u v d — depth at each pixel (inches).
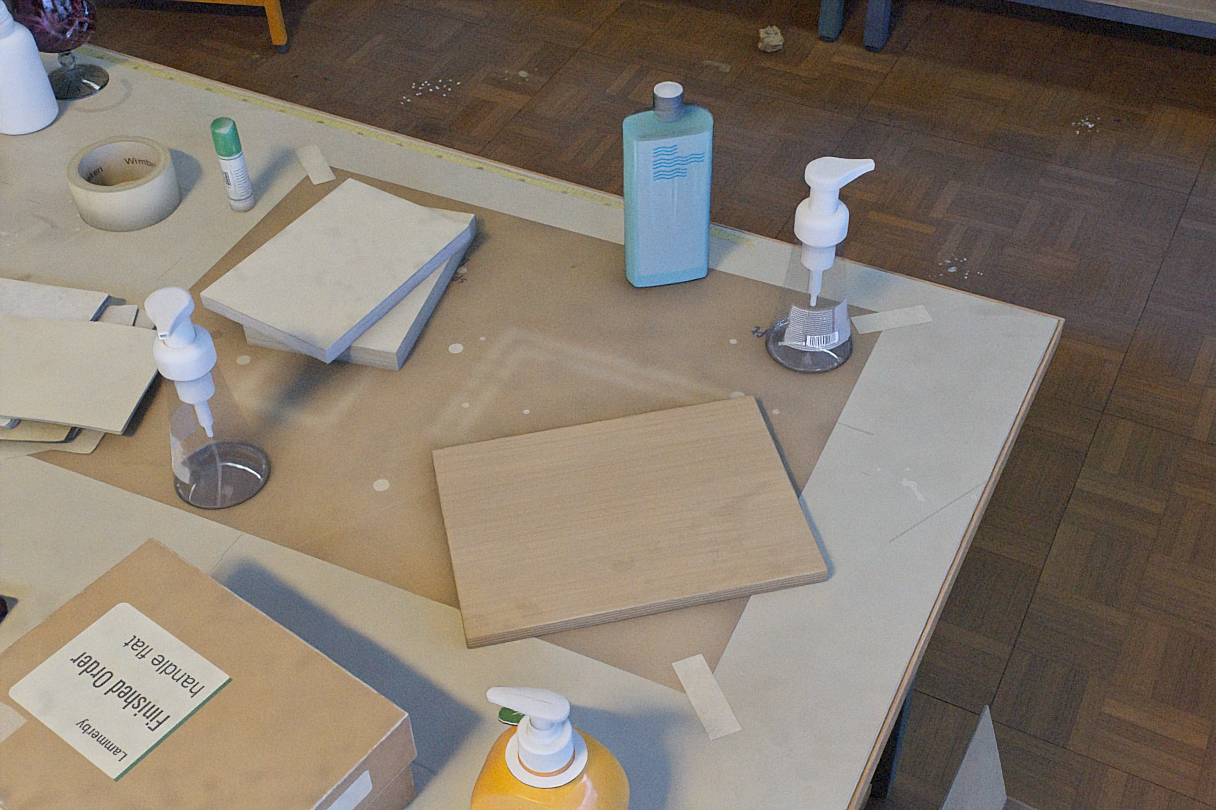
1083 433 89.87
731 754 40.38
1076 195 106.96
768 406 50.01
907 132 113.28
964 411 49.63
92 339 52.12
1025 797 72.43
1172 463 87.94
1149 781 73.00
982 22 124.42
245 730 36.81
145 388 50.52
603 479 46.98
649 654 42.78
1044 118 114.05
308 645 38.59
